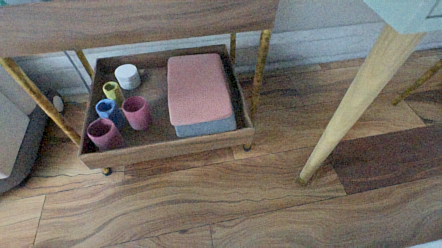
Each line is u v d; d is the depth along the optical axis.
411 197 0.579
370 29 0.827
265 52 0.390
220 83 0.542
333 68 0.863
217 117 0.508
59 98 0.696
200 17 0.275
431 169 0.625
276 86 0.803
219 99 0.516
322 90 0.795
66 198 0.566
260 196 0.575
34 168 0.611
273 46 0.794
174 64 0.574
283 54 0.831
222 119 0.538
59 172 0.605
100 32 0.266
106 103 0.525
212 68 0.568
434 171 0.622
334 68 0.863
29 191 0.575
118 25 0.263
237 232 0.526
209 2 0.264
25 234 0.517
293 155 0.644
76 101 0.750
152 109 0.585
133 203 0.561
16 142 0.541
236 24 0.292
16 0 0.261
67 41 0.266
